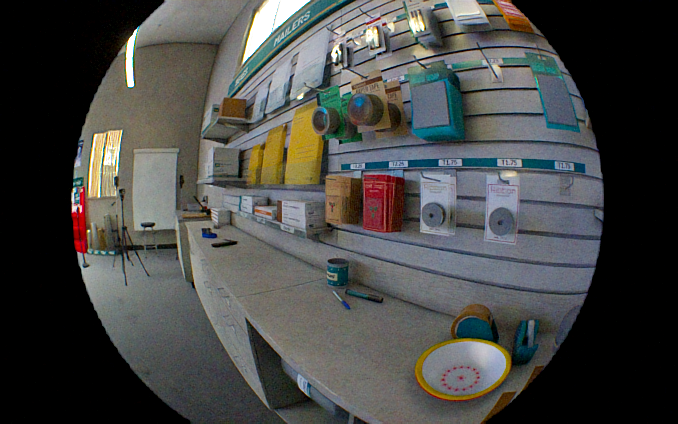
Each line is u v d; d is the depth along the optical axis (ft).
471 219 1.925
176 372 3.010
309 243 3.835
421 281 2.325
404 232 2.496
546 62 0.822
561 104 0.846
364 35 2.796
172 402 1.714
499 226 1.407
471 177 1.914
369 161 2.844
